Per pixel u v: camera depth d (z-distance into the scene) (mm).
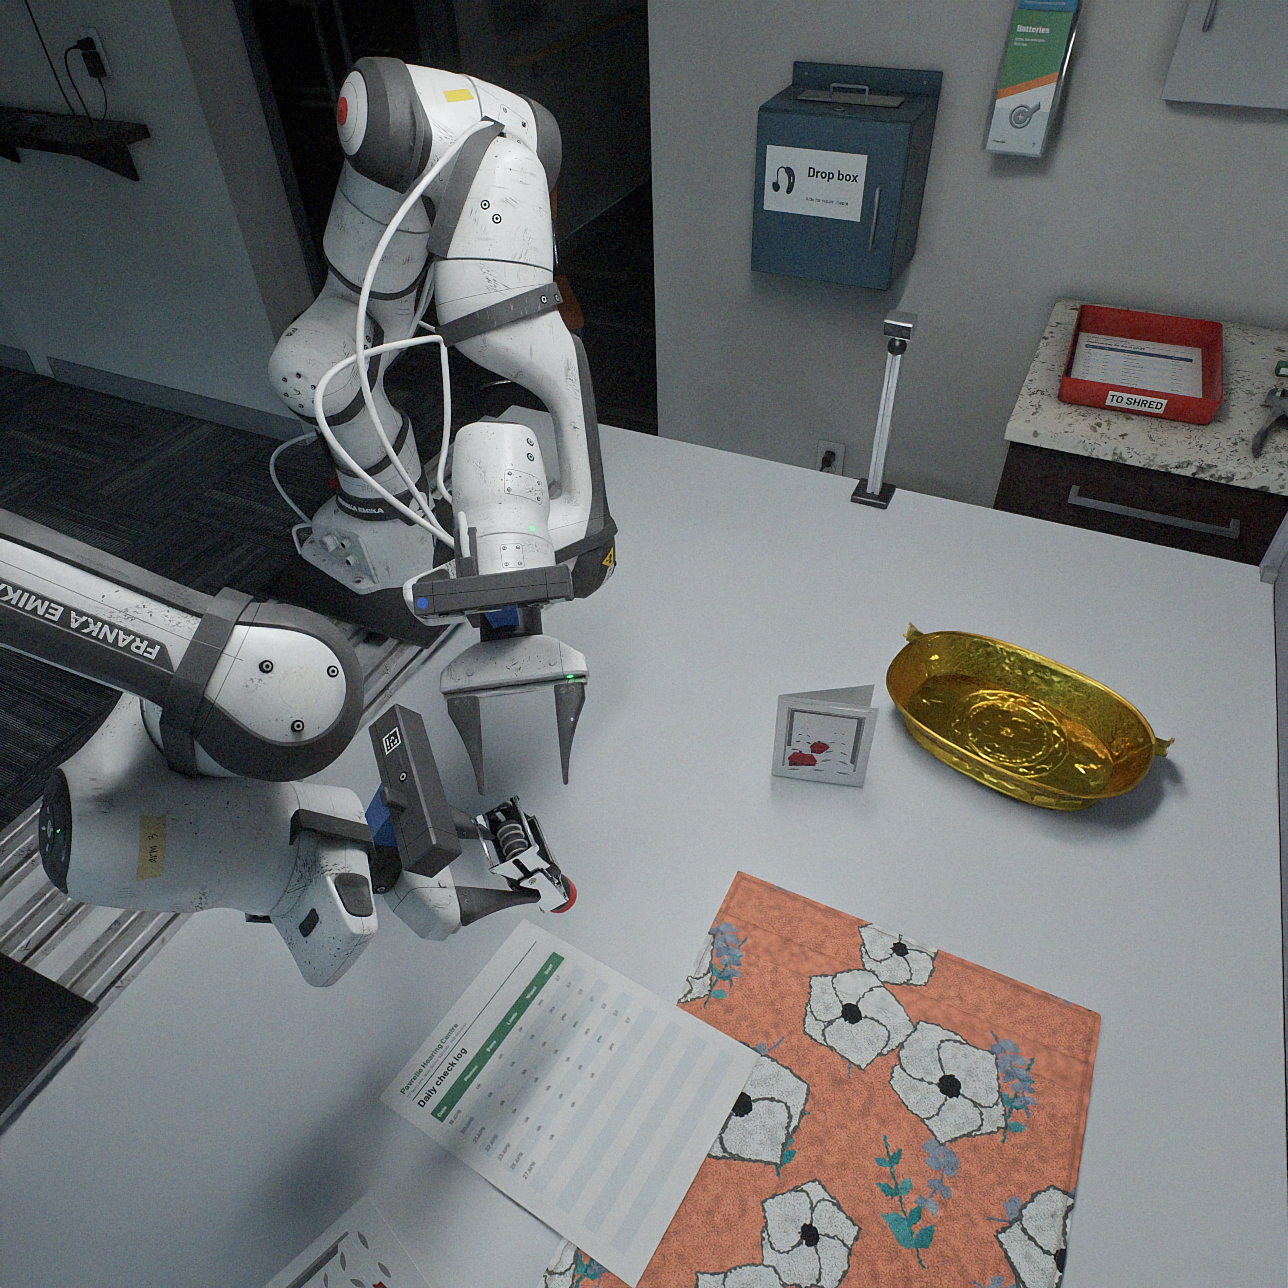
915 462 2358
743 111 2014
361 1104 857
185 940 984
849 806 1086
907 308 2125
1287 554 1331
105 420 3550
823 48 1874
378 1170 816
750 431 2515
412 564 1321
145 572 492
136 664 478
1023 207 1895
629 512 1529
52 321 3582
